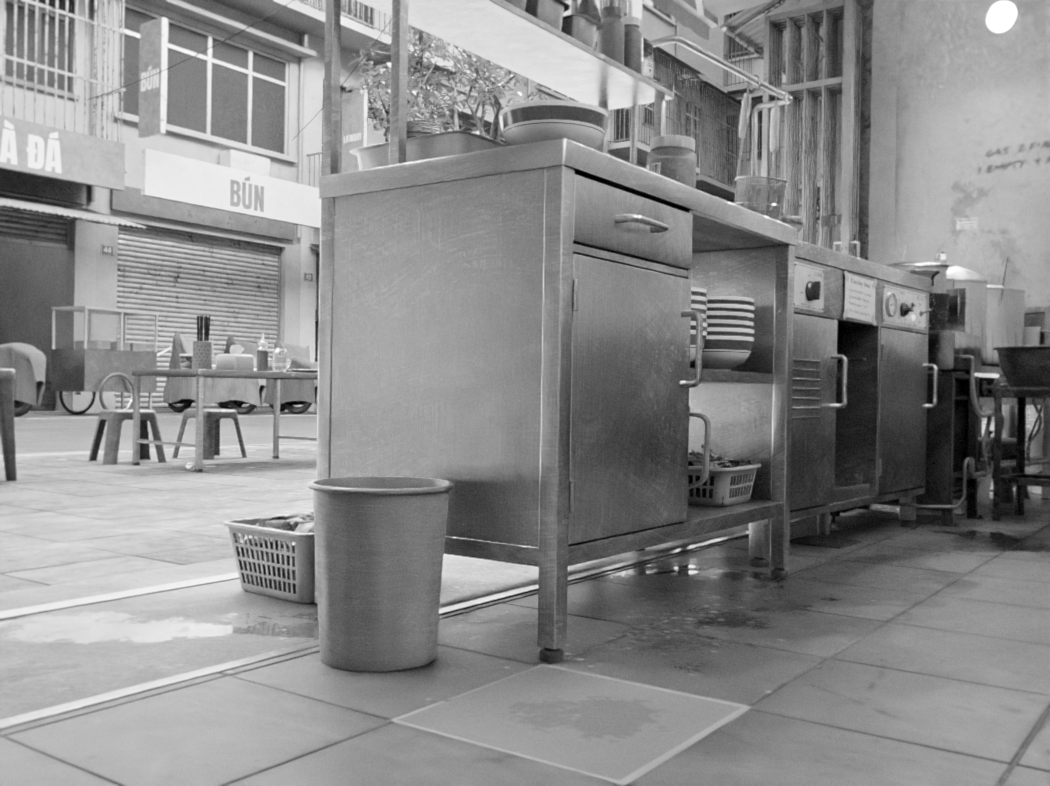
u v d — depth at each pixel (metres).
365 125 16.217
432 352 1.558
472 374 1.512
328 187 1.686
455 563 2.234
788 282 2.119
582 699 1.254
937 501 3.046
